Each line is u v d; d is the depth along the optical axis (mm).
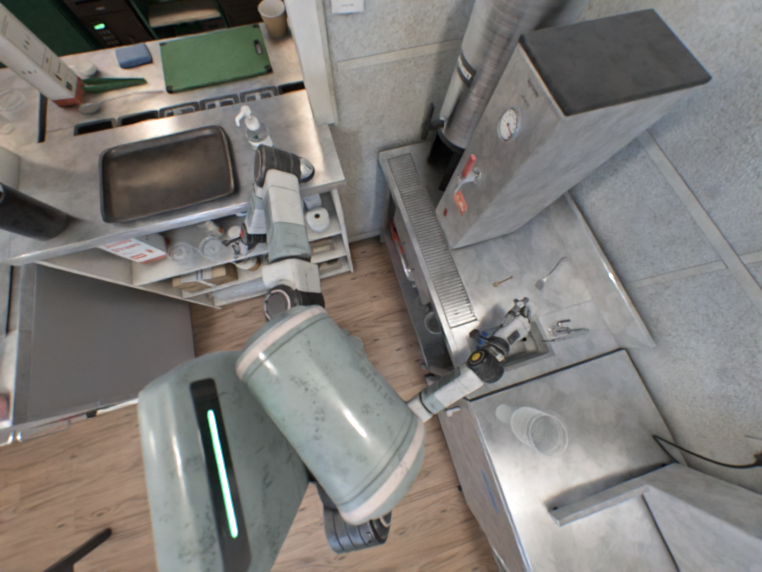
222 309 1669
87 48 1776
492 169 562
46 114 962
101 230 715
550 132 404
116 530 1344
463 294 865
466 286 872
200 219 759
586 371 805
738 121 499
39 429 1132
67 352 852
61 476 1403
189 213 735
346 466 227
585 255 852
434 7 624
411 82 793
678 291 665
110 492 1388
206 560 189
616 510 707
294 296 448
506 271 890
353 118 855
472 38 542
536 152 444
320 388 243
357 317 1674
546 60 389
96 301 995
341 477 228
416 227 930
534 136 434
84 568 1299
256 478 275
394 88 795
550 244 922
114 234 714
